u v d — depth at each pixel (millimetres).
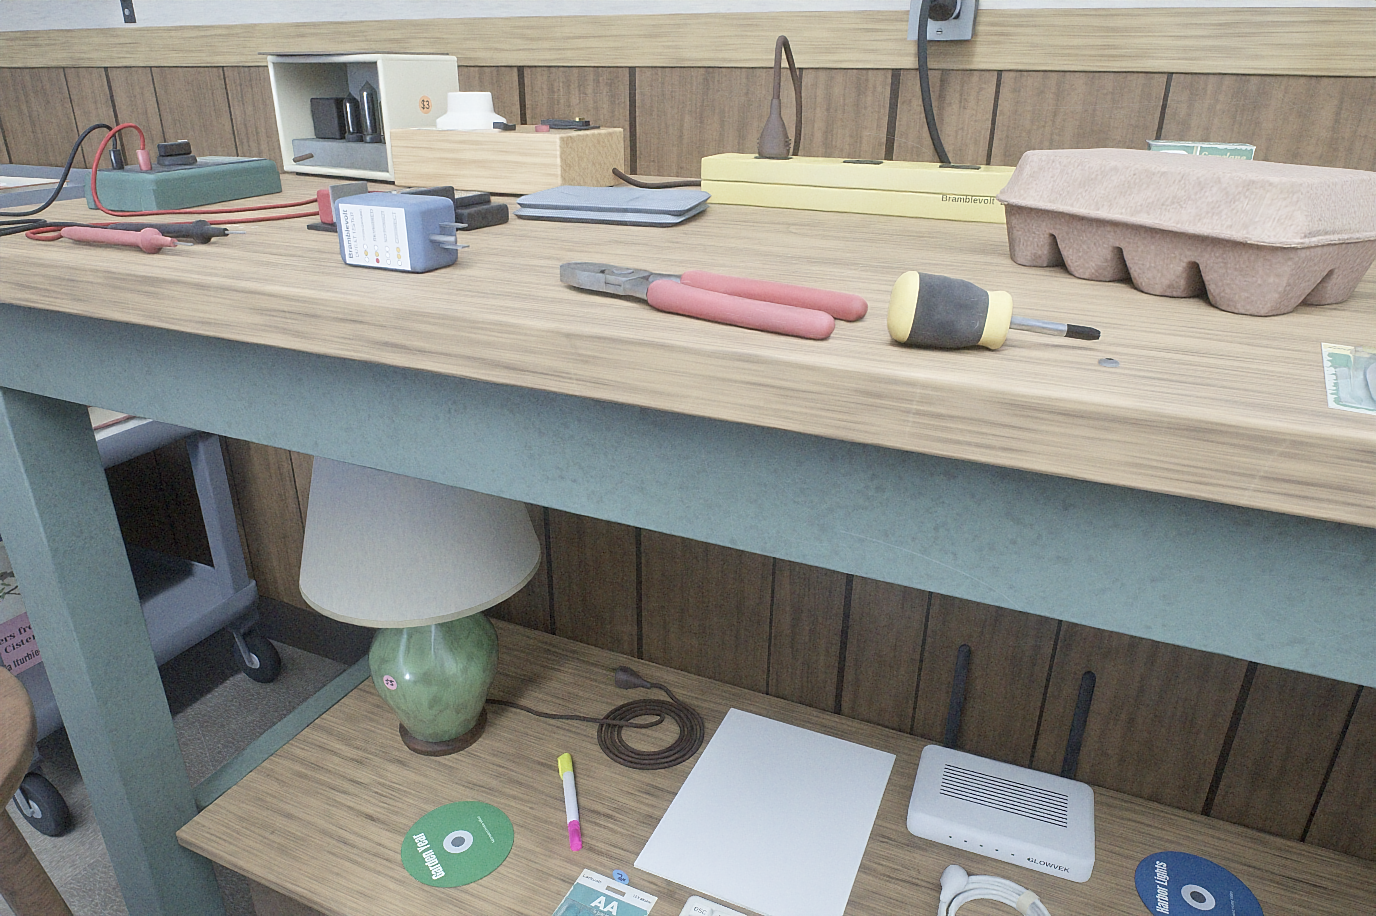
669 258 596
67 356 675
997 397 362
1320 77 781
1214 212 463
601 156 903
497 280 529
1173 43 813
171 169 783
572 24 1040
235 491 1614
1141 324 449
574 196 747
